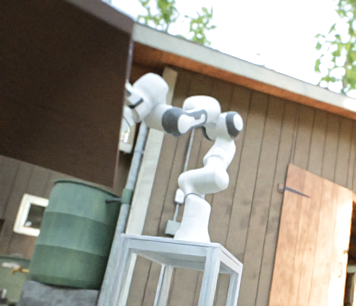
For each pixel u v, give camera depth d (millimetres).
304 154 3342
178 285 2523
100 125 710
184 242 1096
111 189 5286
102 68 531
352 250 8367
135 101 990
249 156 2980
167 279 1453
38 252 2357
